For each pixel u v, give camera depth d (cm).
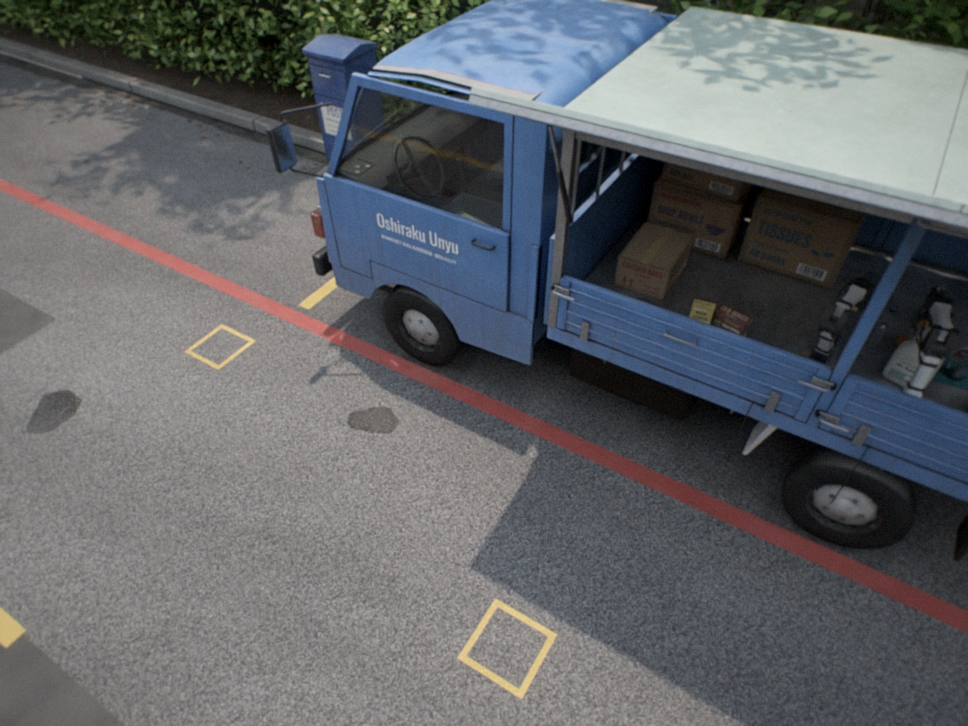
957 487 273.0
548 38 323.2
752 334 335.4
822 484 316.8
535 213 308.5
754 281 366.5
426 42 326.2
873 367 317.6
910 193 156.8
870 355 323.5
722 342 290.5
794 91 280.4
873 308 244.7
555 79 291.9
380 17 596.6
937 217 155.5
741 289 361.6
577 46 315.8
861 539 324.9
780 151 242.4
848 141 247.3
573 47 314.9
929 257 374.0
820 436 294.4
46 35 860.5
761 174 171.3
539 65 299.8
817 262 354.3
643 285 354.6
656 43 323.2
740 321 324.4
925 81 286.2
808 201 346.1
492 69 298.5
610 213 363.8
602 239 369.3
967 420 252.3
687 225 379.2
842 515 321.8
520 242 324.7
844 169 232.3
